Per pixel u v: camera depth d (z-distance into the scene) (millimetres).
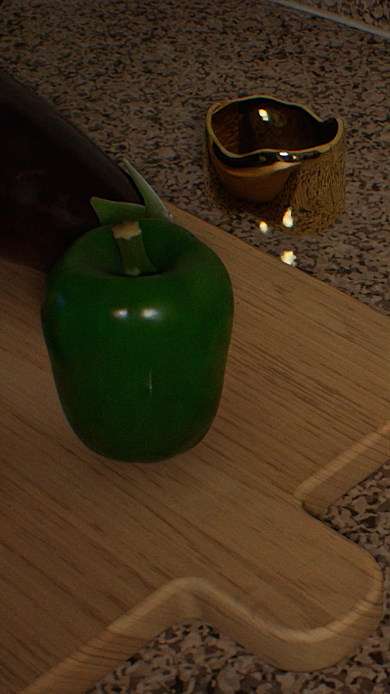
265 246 688
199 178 728
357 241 693
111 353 511
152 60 815
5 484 545
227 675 509
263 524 534
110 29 842
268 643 504
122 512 536
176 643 518
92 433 536
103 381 518
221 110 700
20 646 490
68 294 510
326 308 625
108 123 765
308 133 719
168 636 520
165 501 541
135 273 526
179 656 514
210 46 828
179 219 670
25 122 605
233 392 585
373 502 571
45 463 553
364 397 586
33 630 495
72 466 553
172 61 815
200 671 509
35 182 598
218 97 786
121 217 600
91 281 509
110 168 612
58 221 599
